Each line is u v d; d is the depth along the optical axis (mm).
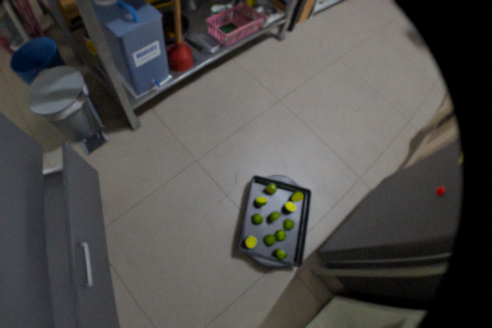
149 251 995
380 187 969
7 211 496
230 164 1137
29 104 885
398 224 591
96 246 794
